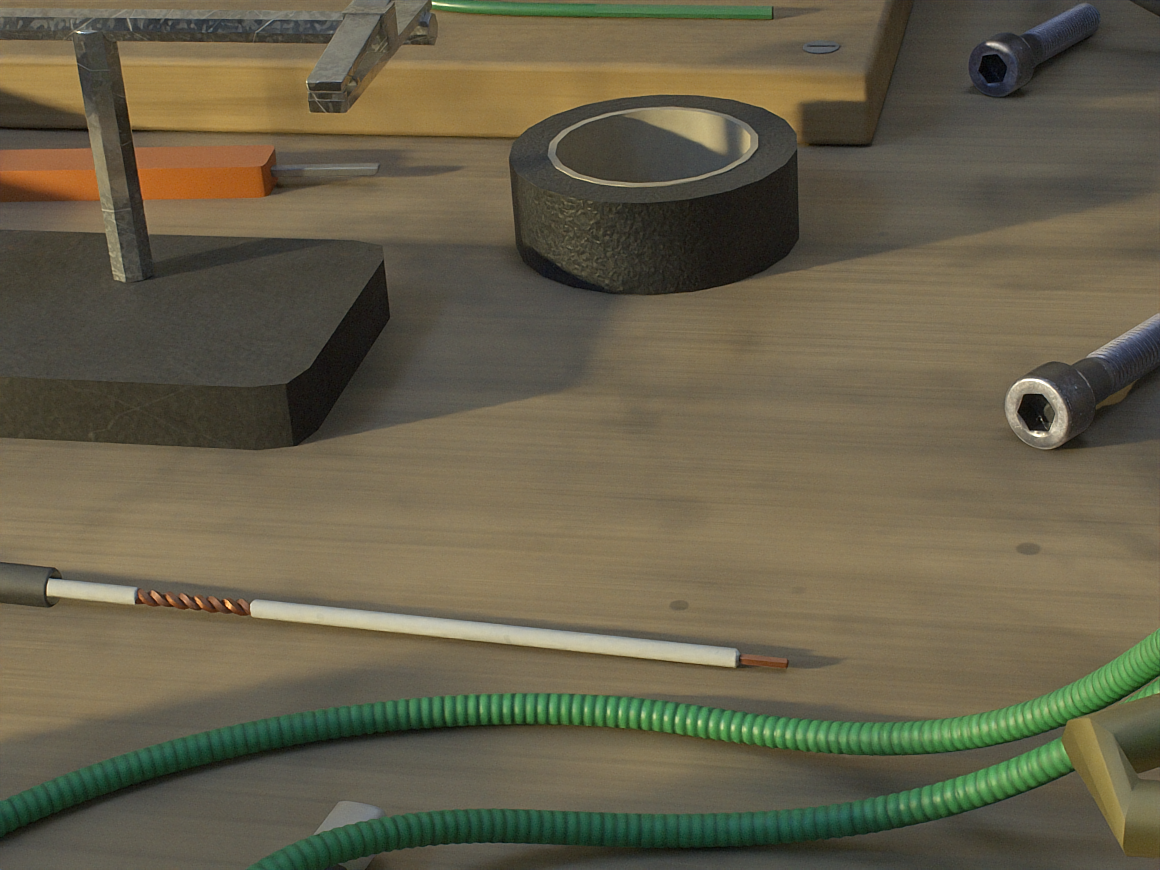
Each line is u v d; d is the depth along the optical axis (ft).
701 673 1.130
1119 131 1.685
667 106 1.608
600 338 1.448
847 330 1.437
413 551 1.243
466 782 1.066
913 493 1.264
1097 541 1.211
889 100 1.764
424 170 1.699
